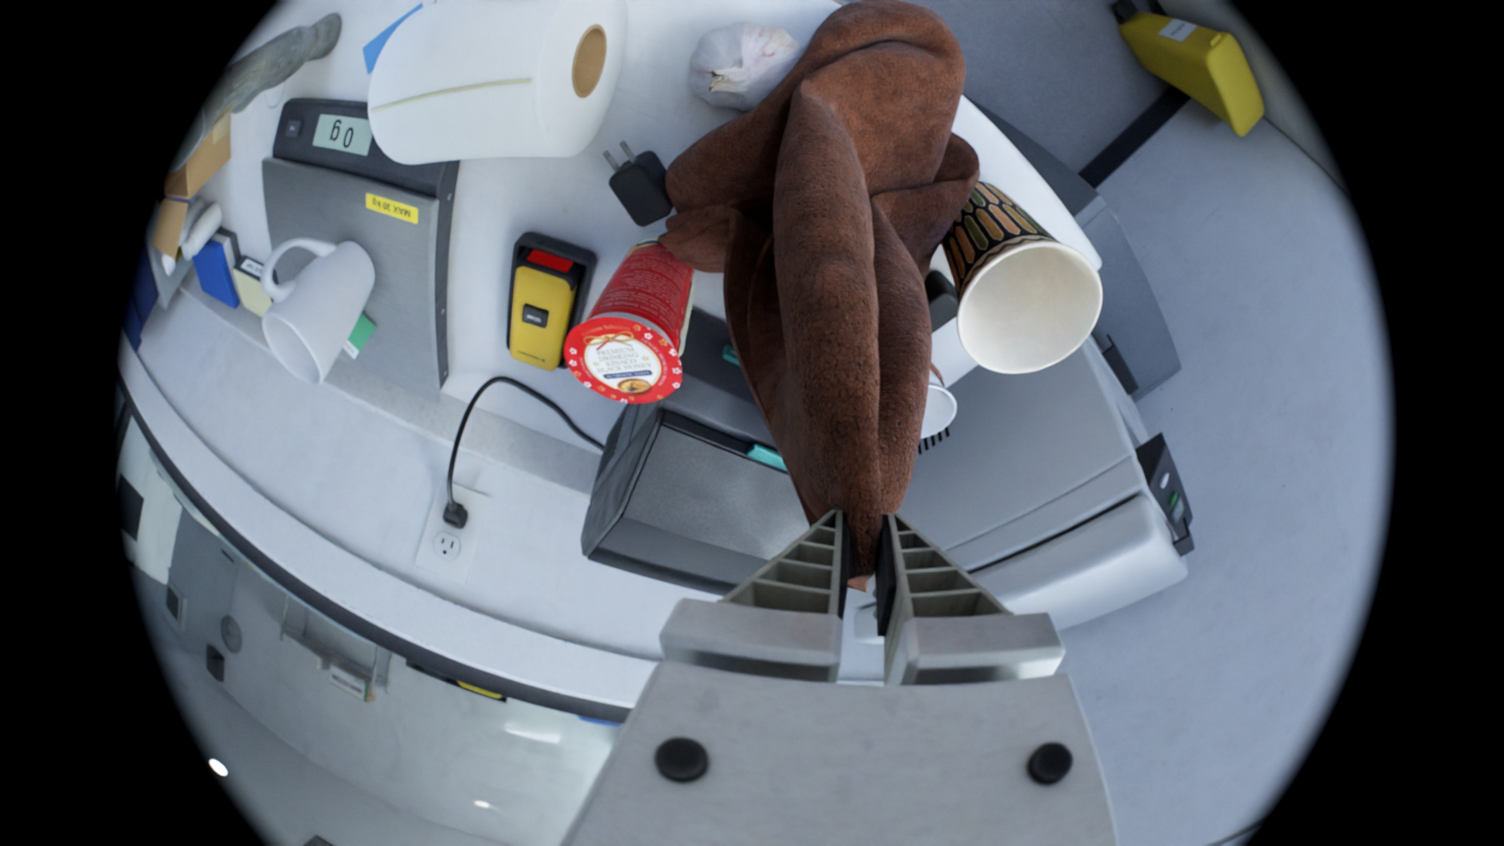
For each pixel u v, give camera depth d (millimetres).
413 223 214
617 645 458
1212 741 205
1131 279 410
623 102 203
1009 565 367
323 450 339
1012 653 53
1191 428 488
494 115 121
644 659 455
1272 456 295
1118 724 410
